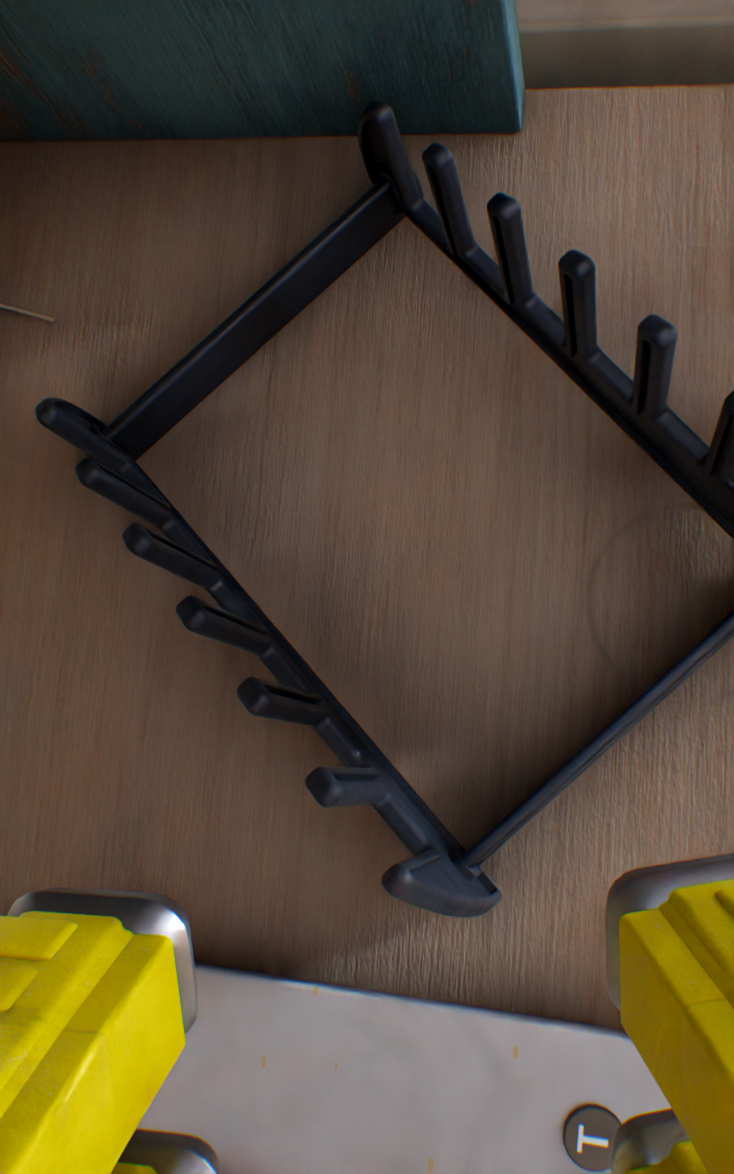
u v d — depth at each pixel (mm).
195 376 412
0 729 420
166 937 115
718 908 111
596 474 399
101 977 109
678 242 410
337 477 415
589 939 371
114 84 418
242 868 395
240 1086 364
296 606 409
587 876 375
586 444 402
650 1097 343
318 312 429
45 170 461
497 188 426
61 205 457
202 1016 370
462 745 390
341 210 435
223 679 409
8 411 444
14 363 447
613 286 411
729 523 378
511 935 375
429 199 430
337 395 421
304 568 411
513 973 373
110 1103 102
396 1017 360
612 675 385
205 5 369
